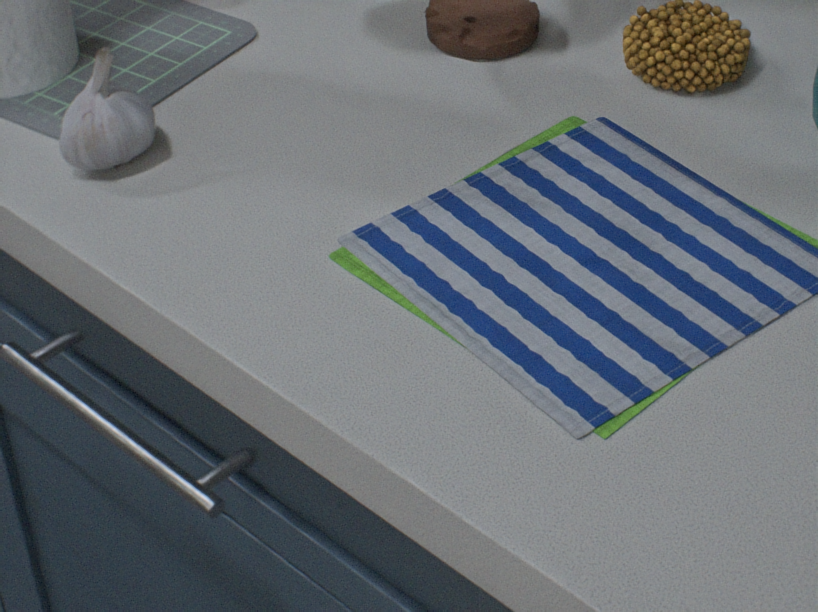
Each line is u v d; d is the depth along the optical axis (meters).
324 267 0.845
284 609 0.939
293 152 0.937
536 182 0.914
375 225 0.874
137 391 0.962
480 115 0.978
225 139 0.947
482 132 0.962
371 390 0.765
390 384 0.769
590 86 1.011
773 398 0.768
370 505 0.749
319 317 0.810
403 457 0.727
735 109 0.992
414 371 0.777
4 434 1.150
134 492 1.017
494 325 0.805
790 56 1.051
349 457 0.742
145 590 1.104
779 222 0.889
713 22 1.033
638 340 0.798
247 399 0.787
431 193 0.906
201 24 1.059
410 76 1.015
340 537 0.866
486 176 0.918
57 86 0.987
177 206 0.888
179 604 1.072
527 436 0.741
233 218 0.880
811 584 0.671
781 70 1.035
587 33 1.069
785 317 0.821
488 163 0.931
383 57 1.034
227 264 0.845
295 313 0.812
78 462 1.060
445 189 0.905
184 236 0.864
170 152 0.933
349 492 0.757
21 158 0.924
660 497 0.711
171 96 0.986
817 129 0.975
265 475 0.894
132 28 1.052
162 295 0.821
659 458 0.731
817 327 0.815
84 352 0.991
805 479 0.723
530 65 1.031
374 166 0.927
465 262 0.848
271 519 0.896
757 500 0.711
